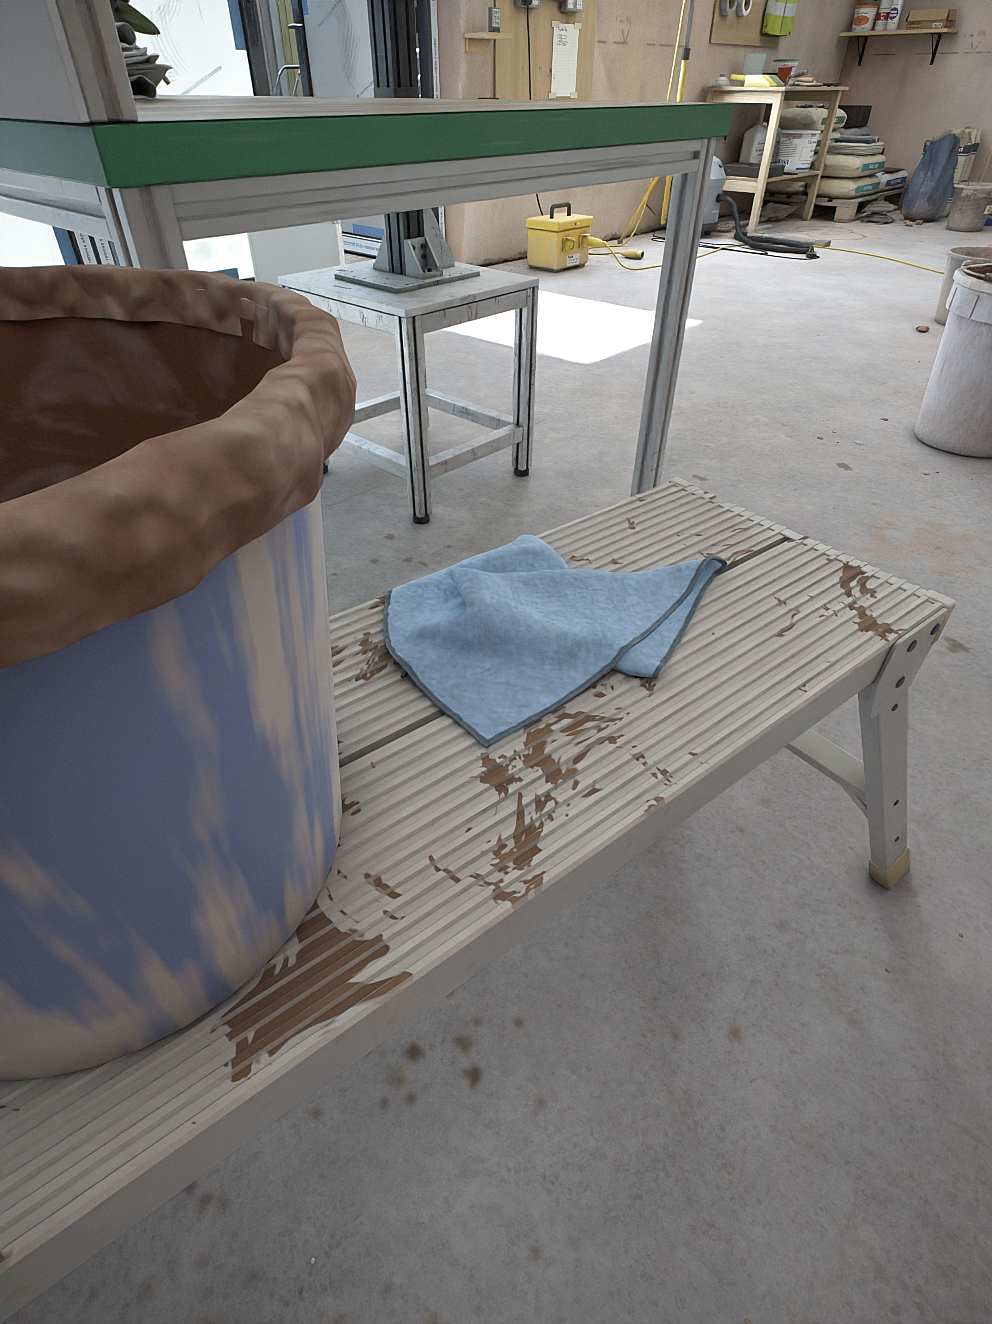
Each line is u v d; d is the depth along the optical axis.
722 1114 0.718
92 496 0.156
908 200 5.300
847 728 1.149
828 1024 0.787
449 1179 0.676
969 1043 0.771
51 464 0.396
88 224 0.489
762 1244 0.638
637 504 0.732
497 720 0.480
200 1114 0.298
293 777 0.301
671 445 2.050
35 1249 0.266
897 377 2.525
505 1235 0.643
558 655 0.524
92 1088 0.308
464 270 1.615
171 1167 0.296
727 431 2.133
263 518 0.203
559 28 3.687
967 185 5.044
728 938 0.866
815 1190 0.669
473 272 1.599
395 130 0.544
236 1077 0.312
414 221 1.522
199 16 2.731
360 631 0.566
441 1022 0.789
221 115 0.506
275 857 0.309
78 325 0.361
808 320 3.136
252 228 0.507
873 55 5.691
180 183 0.462
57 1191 0.279
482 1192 0.668
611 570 0.633
